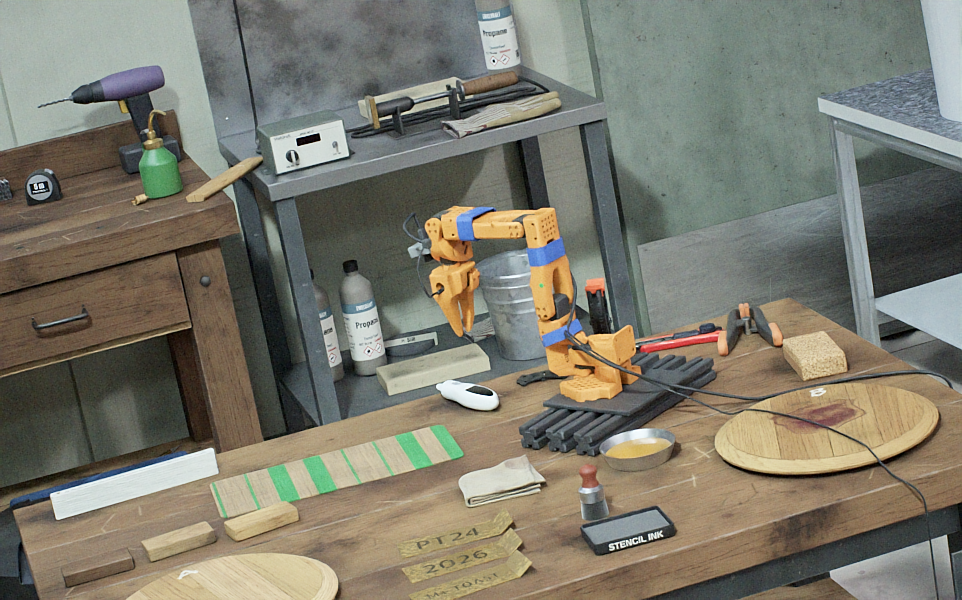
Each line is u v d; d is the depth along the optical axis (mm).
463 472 3073
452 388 3331
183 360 5080
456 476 3064
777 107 5401
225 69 5073
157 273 4525
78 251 4454
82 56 4987
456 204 5313
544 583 2687
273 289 5176
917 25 5457
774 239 5475
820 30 5388
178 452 4980
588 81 5338
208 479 3225
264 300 5175
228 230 4532
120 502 3200
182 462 3219
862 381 3126
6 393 5108
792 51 5379
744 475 2887
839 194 5140
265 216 5189
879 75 5458
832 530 2766
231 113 5100
